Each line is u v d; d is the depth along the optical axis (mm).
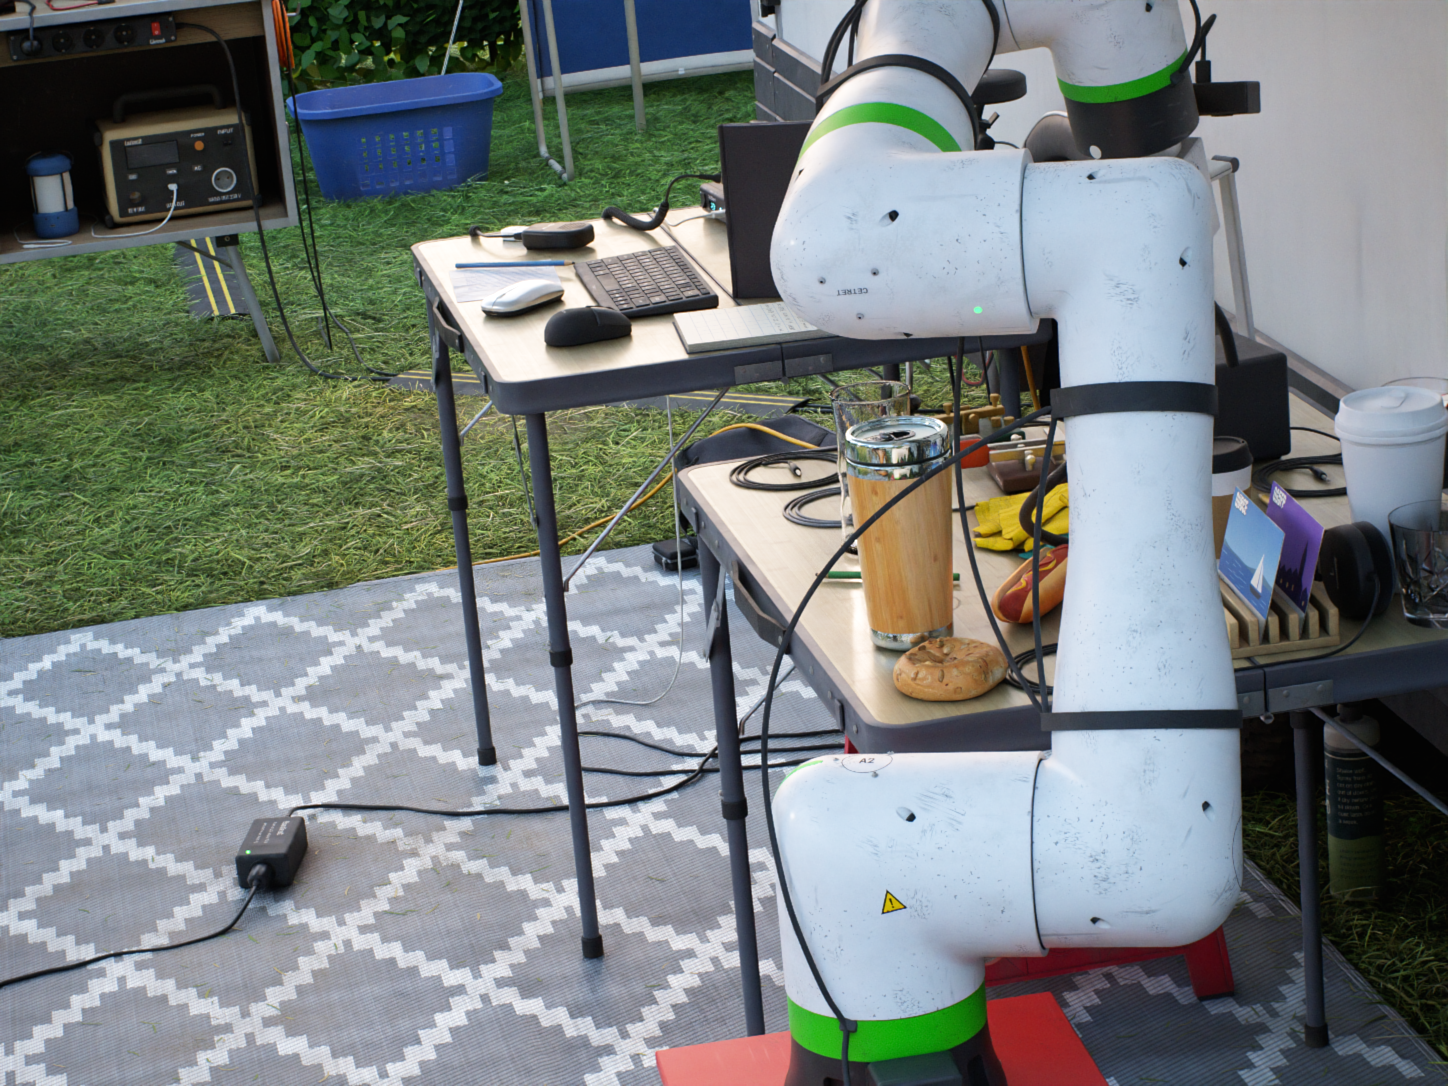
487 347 4007
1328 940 3947
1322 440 3355
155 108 7203
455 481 4611
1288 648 2797
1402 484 2873
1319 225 3549
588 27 9312
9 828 4653
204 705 5058
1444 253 3238
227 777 4771
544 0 8314
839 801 2367
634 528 5677
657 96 9487
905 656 2784
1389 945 3913
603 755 4719
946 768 2374
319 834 4537
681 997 3960
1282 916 4021
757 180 4077
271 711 5006
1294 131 3581
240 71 7218
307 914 4285
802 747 4672
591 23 9311
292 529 5860
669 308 4077
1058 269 2369
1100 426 2357
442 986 4046
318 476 6112
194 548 5807
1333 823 4047
